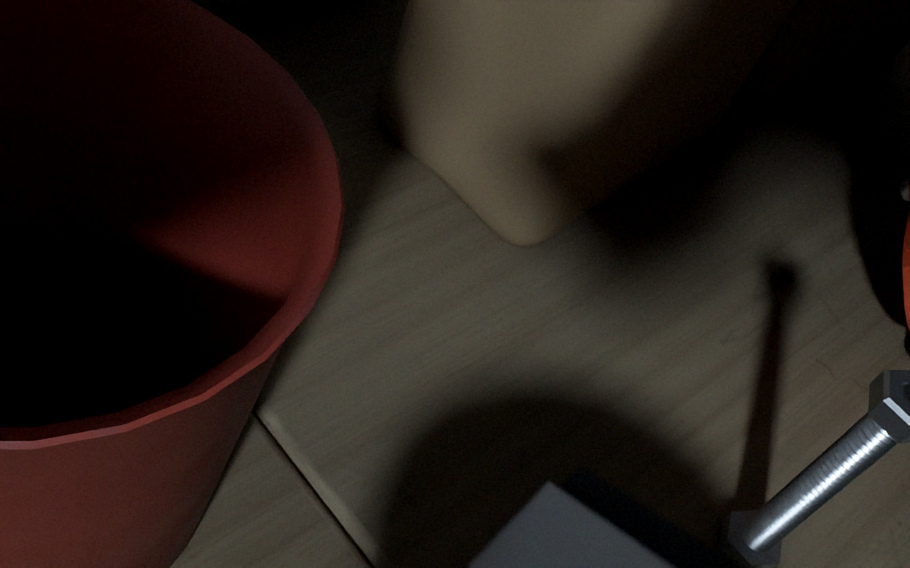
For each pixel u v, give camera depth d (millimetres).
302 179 157
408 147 286
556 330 263
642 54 228
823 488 210
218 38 165
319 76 297
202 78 170
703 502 243
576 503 53
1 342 212
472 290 263
